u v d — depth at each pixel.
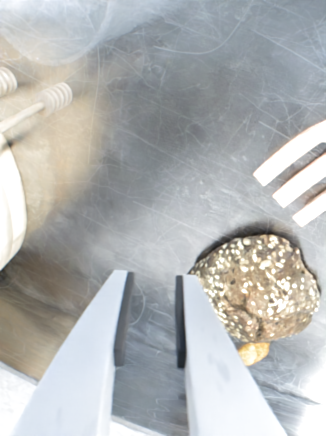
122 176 0.280
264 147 0.255
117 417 0.366
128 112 0.241
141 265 0.346
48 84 0.222
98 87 0.226
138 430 0.379
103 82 0.224
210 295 0.312
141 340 0.431
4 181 0.263
